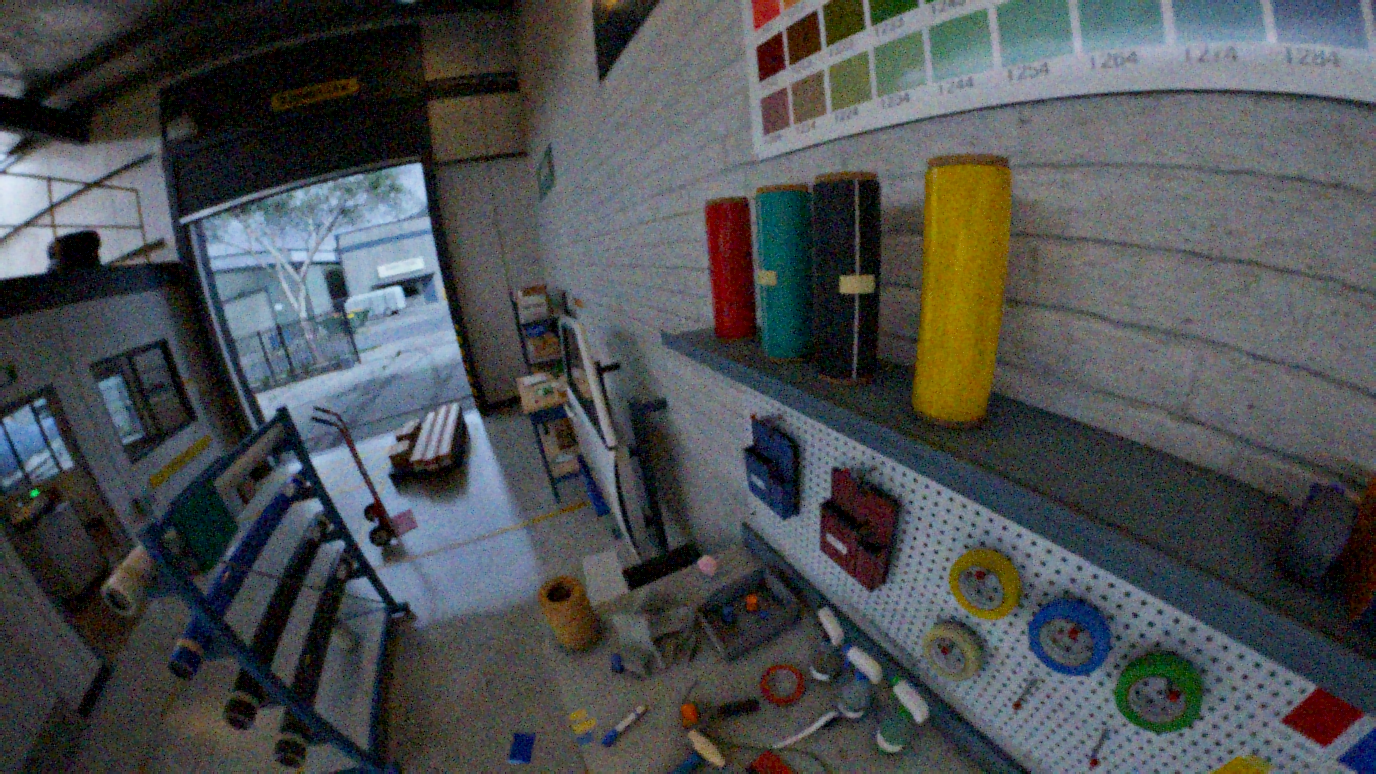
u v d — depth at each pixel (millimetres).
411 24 3008
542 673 1698
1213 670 225
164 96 1647
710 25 784
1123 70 232
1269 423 198
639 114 1263
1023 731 485
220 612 737
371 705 1276
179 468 2261
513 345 5094
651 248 1476
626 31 1140
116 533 1302
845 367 552
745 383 645
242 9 1569
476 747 1288
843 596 919
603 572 2383
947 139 448
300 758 742
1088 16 233
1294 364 169
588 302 2783
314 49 2540
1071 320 382
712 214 734
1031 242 400
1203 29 145
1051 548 439
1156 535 212
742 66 746
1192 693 222
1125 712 292
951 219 343
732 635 1016
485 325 4829
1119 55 228
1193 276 248
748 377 633
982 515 538
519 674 1682
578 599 946
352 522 2834
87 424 1187
